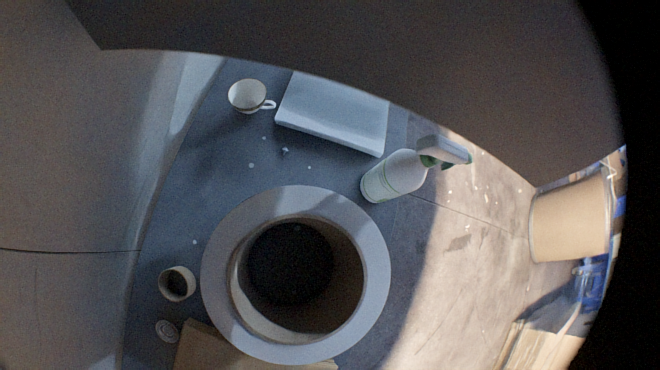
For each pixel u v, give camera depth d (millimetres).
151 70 377
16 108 111
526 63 53
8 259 105
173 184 517
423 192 745
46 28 107
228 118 569
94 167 307
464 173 771
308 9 102
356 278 319
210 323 423
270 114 573
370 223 314
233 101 540
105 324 354
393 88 139
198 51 164
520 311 526
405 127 573
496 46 62
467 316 582
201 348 360
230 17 121
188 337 367
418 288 641
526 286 574
